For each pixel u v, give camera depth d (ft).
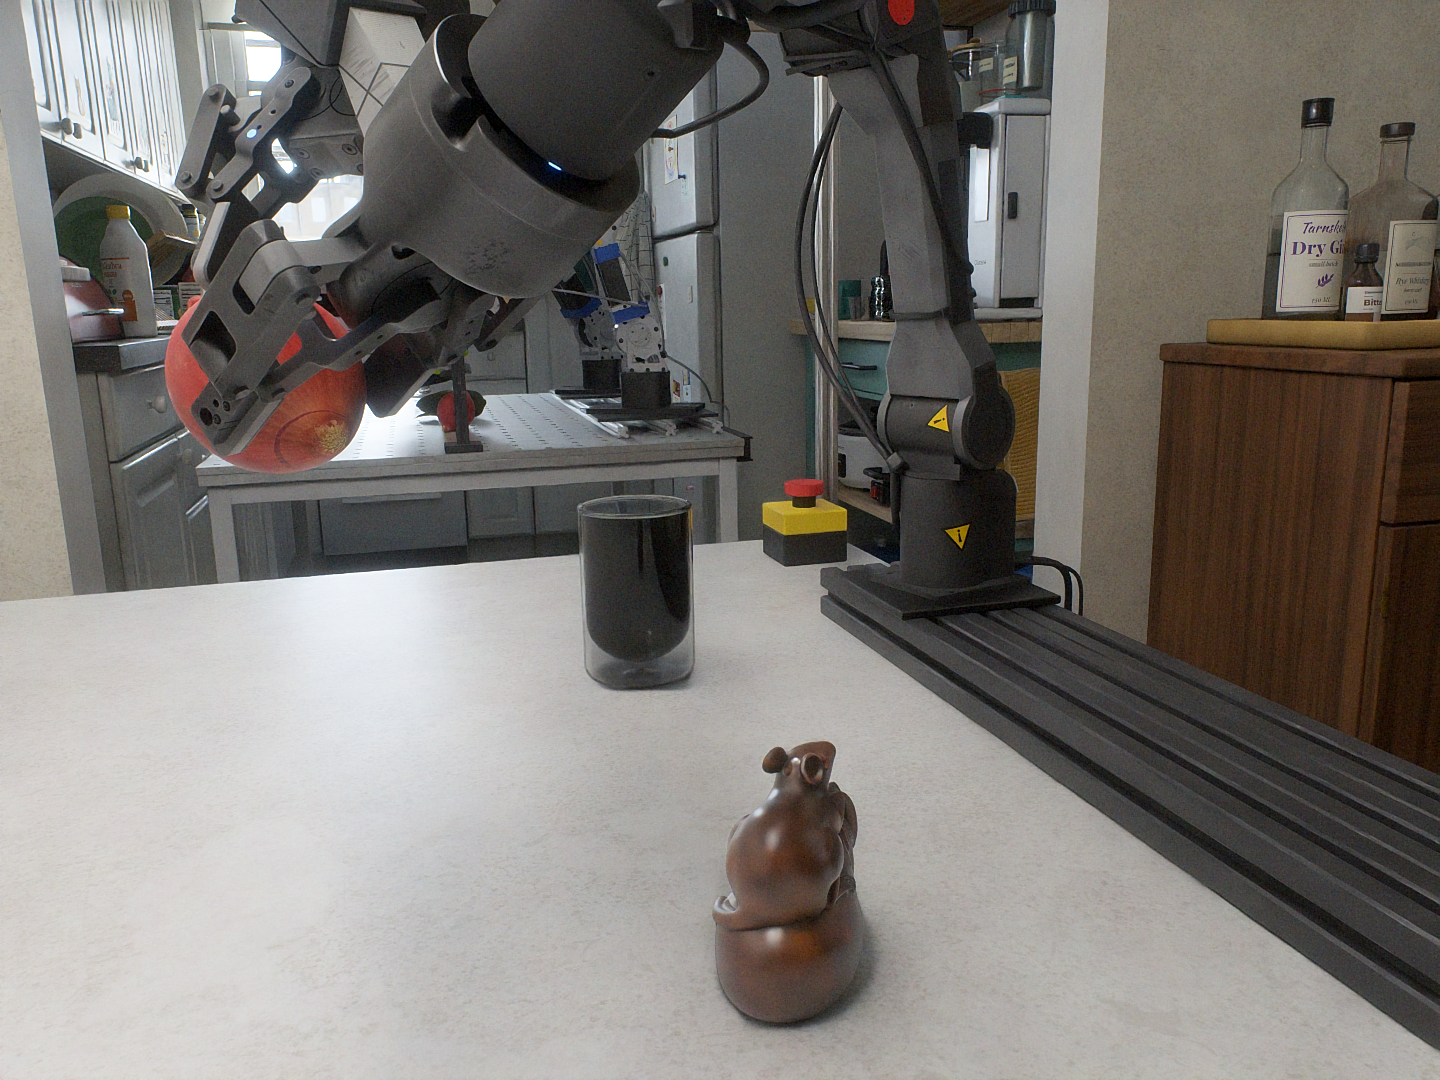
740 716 2.391
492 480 6.095
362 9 1.182
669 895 1.681
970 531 2.729
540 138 1.064
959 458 2.655
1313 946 1.481
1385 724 3.918
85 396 5.860
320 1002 1.444
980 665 2.285
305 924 1.626
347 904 1.677
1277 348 4.228
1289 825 1.611
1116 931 1.567
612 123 1.061
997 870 1.736
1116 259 4.723
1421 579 3.834
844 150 10.195
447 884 1.727
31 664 2.849
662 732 2.312
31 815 2.000
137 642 3.016
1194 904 1.632
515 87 1.043
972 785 2.035
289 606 3.344
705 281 10.100
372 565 13.698
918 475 2.725
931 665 2.528
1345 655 3.990
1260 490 4.332
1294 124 4.814
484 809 1.979
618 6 0.978
